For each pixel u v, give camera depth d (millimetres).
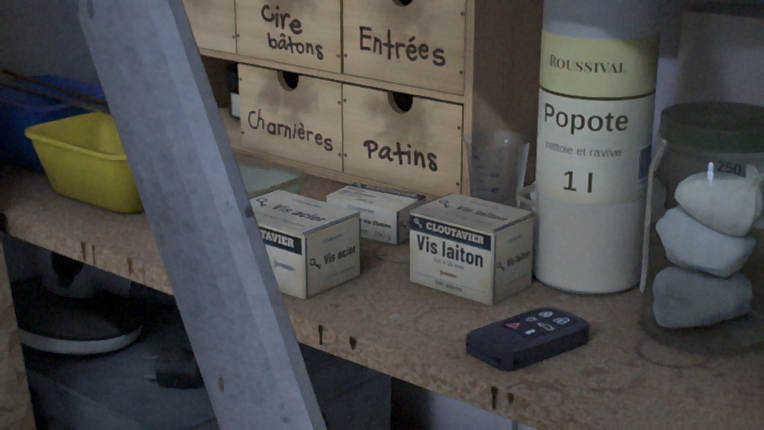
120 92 359
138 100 354
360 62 1090
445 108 1039
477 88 1019
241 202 352
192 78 348
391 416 1438
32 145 1147
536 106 1096
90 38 364
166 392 1147
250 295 352
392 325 832
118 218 1043
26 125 1139
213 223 352
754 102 991
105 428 1128
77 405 1151
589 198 854
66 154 1055
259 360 355
